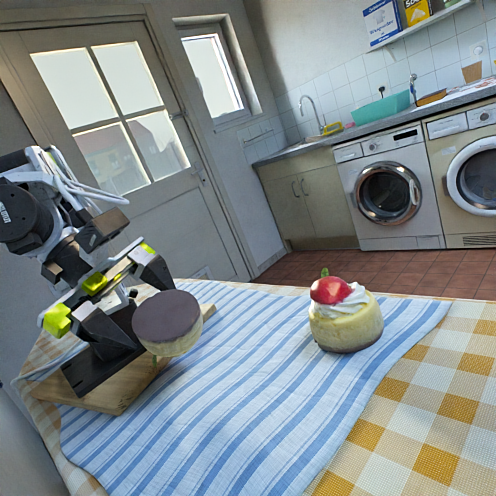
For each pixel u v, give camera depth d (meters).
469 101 1.713
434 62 2.231
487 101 1.687
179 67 2.508
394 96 2.111
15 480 0.761
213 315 0.546
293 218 2.969
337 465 0.245
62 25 1.983
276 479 0.250
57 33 1.978
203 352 0.454
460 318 0.333
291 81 2.981
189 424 0.339
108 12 2.145
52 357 0.647
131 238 2.277
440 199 2.064
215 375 0.397
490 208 1.878
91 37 2.103
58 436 0.406
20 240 0.320
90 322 0.352
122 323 0.491
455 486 0.205
